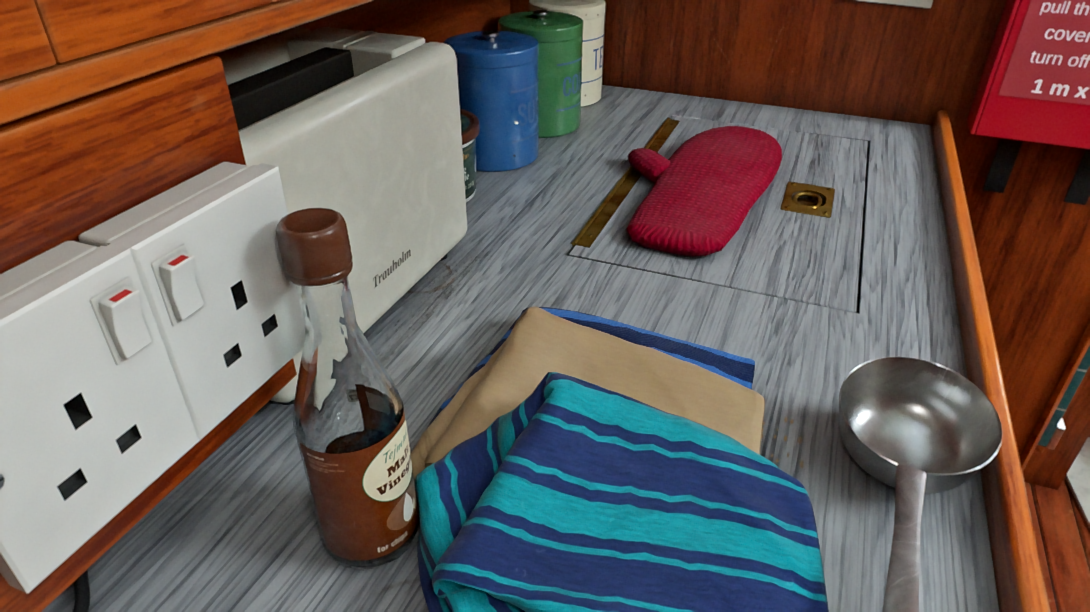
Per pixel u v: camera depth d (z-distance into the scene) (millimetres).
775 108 969
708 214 656
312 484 335
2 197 219
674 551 344
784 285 595
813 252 642
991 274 988
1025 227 941
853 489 412
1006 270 978
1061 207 913
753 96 983
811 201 749
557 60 824
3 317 201
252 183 278
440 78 528
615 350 450
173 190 273
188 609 347
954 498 407
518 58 727
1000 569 361
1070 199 877
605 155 828
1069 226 921
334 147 429
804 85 952
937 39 869
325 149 422
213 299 272
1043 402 1055
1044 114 824
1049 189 908
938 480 380
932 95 902
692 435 387
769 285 595
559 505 358
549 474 361
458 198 596
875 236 667
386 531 352
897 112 927
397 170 500
